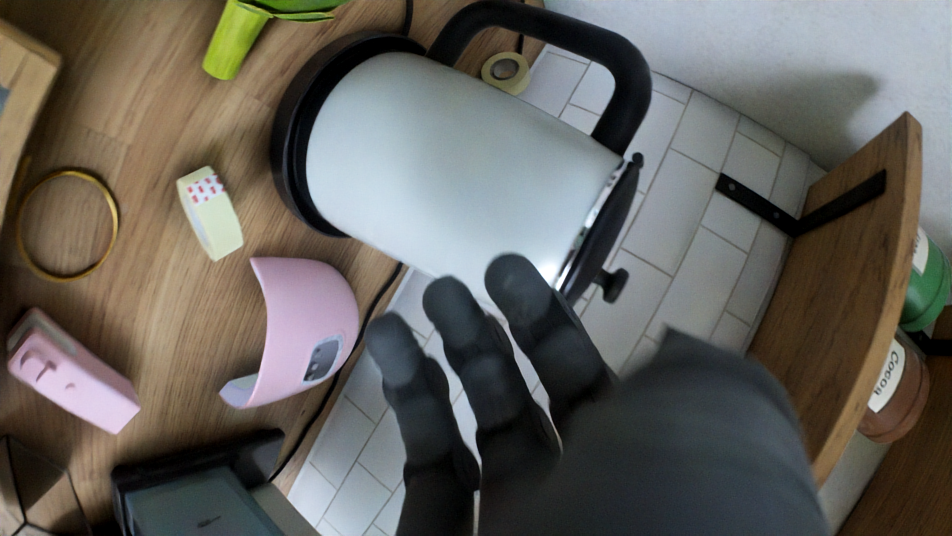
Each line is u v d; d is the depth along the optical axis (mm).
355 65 208
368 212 211
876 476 205
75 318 138
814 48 192
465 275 200
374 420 473
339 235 301
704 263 359
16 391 99
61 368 117
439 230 190
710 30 278
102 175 128
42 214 101
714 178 364
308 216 263
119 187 140
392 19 241
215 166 192
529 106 196
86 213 127
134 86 121
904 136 123
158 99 138
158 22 112
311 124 209
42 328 111
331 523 475
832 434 132
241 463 321
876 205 160
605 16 364
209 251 185
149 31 111
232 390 281
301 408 423
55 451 131
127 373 187
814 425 153
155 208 168
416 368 116
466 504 90
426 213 189
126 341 180
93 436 166
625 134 183
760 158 343
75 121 100
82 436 156
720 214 358
